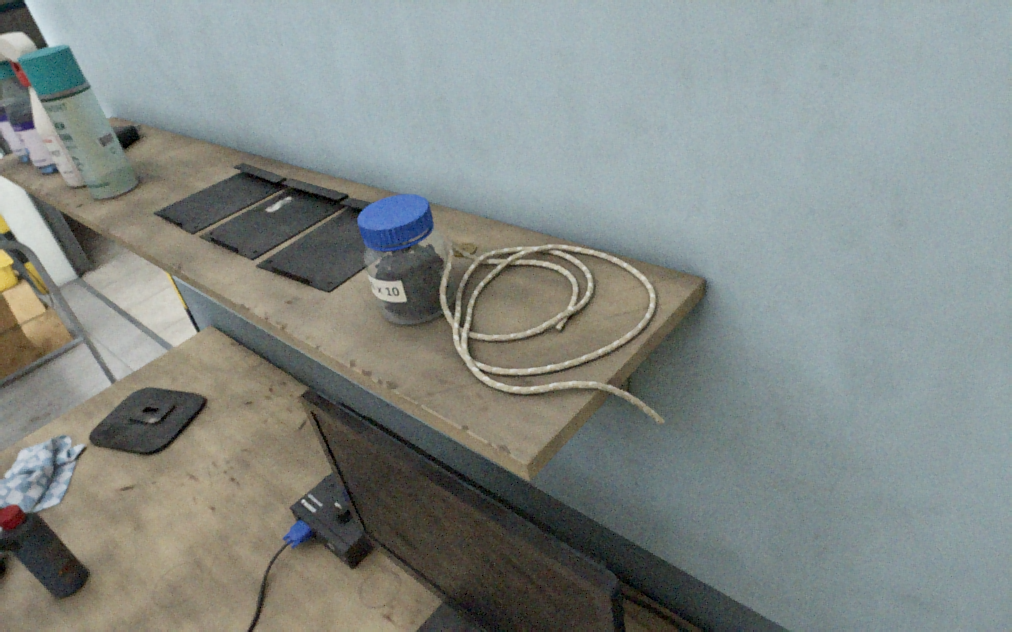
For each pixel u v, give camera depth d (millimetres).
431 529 740
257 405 1382
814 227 472
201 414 1386
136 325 3335
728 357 591
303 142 890
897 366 486
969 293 425
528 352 515
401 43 659
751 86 449
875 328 482
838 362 518
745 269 530
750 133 467
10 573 1118
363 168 825
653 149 529
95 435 1368
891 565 591
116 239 844
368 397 1221
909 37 374
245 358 1527
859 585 632
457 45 610
